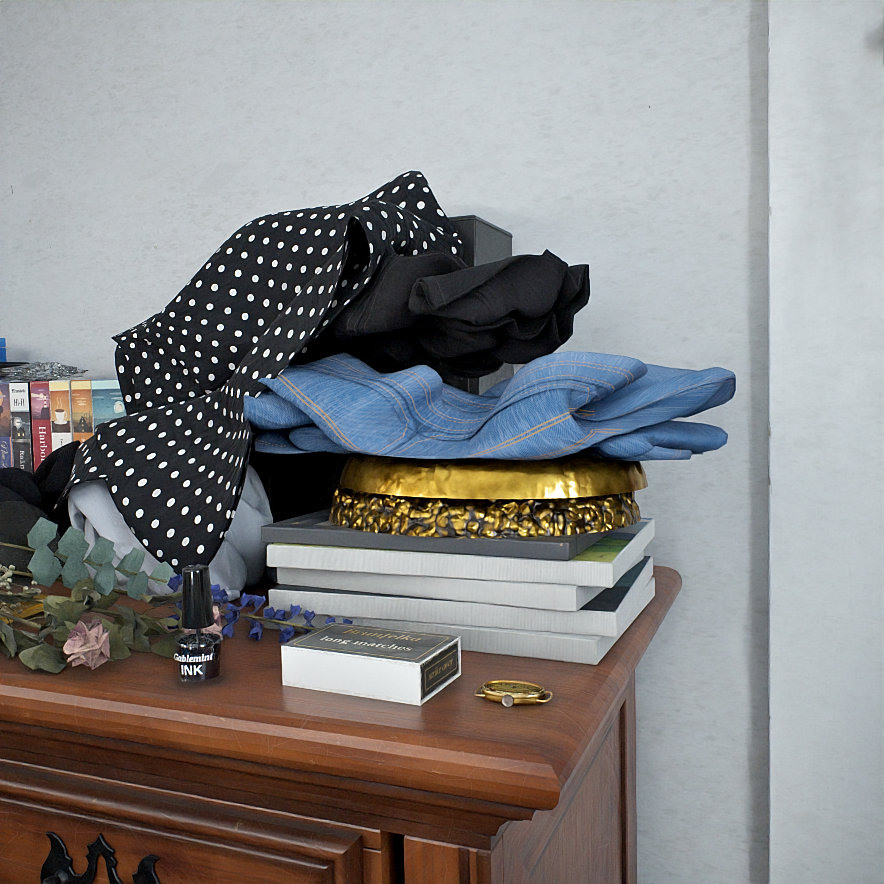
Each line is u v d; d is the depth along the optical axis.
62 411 0.971
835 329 0.771
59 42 1.105
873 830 0.786
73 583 0.654
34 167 1.133
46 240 1.134
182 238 1.053
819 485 0.784
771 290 0.789
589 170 0.865
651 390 0.576
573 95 0.866
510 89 0.890
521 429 0.571
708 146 0.822
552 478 0.580
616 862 0.797
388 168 0.946
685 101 0.827
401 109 0.936
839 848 0.797
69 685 0.539
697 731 0.860
